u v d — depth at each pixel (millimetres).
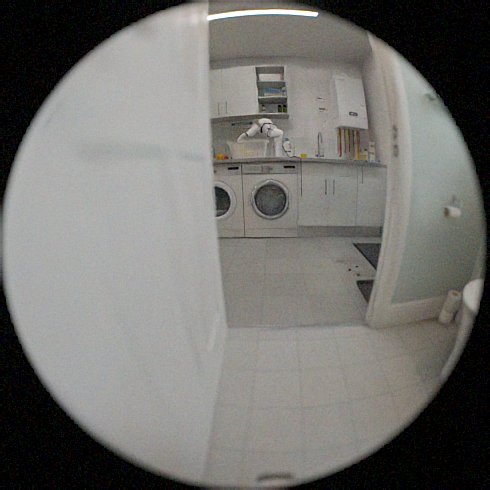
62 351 120
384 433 419
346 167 2105
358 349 879
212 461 436
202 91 621
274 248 2214
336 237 2437
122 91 202
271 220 2432
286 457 440
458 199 649
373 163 1999
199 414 472
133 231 278
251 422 600
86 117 151
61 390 101
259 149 2211
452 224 742
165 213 407
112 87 179
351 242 2257
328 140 2524
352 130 2355
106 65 151
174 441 284
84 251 174
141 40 205
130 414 191
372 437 425
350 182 2154
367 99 2148
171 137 398
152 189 335
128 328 246
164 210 404
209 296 745
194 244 588
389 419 469
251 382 790
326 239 2389
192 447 361
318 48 1806
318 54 1974
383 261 909
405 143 664
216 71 2092
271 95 2189
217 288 890
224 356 942
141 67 229
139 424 201
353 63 2009
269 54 2131
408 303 920
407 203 750
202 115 644
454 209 642
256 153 2235
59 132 119
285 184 2276
